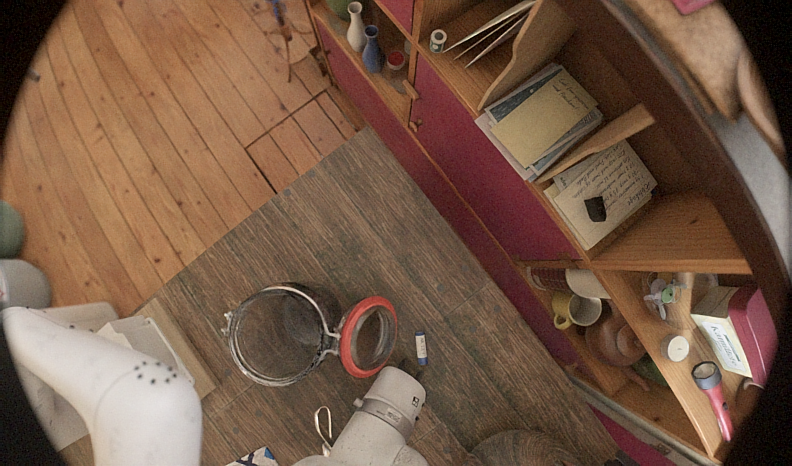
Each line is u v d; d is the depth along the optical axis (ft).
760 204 0.693
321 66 4.197
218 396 1.732
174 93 4.416
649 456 2.019
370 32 2.436
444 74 1.676
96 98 4.416
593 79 1.556
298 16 4.501
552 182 1.637
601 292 1.788
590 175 1.583
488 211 2.436
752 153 0.702
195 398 0.817
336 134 4.375
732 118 0.671
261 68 4.442
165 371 0.814
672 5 0.668
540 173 1.605
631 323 1.607
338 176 1.821
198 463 0.804
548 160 1.613
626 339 2.279
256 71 4.439
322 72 4.322
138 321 1.648
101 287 4.215
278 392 1.735
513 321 1.767
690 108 0.688
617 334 2.323
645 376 2.502
